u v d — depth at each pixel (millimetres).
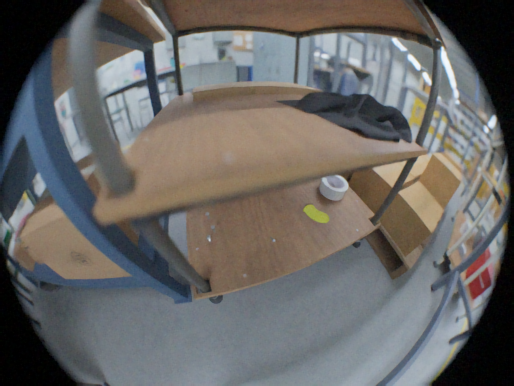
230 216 515
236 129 198
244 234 466
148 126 252
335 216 509
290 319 407
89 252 203
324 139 182
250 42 2791
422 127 220
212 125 215
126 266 224
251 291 484
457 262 259
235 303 452
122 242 210
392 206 458
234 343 350
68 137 2244
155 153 159
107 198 112
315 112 285
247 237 458
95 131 71
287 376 257
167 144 175
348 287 465
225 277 369
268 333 376
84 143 2169
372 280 466
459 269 186
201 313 418
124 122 2611
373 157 168
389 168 539
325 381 217
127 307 377
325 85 4098
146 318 367
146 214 137
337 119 261
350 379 195
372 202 557
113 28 92
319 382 219
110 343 233
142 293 435
